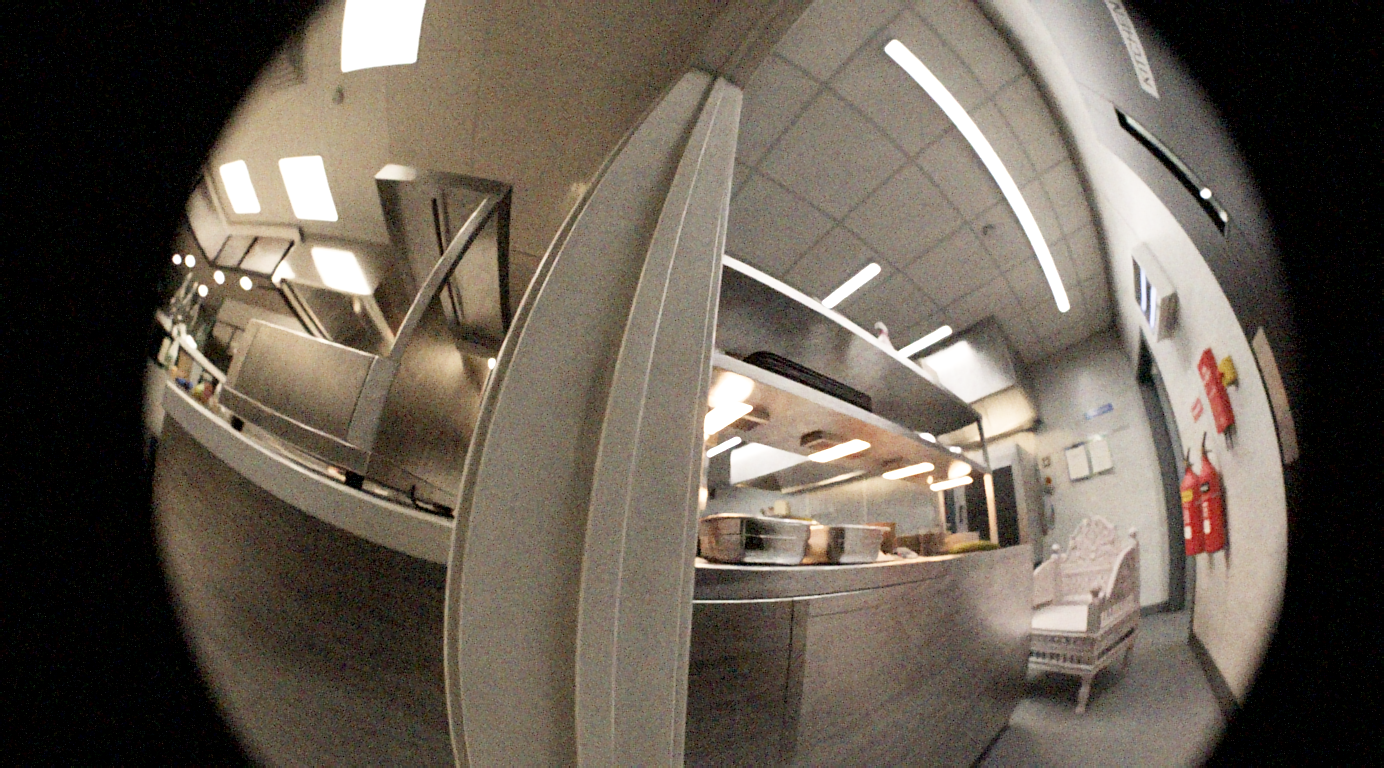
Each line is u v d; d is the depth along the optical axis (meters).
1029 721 0.718
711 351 0.310
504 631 0.158
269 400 0.154
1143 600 1.027
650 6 0.521
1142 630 0.806
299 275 0.844
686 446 0.263
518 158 1.074
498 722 0.130
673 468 0.252
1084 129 0.465
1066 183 0.934
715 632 0.333
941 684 0.509
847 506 4.686
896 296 2.222
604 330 0.255
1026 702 0.891
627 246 0.290
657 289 0.279
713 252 0.346
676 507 0.244
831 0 0.554
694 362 0.290
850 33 0.690
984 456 1.403
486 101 0.746
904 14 0.523
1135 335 1.188
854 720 0.382
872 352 1.069
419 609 0.193
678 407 0.269
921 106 0.938
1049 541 2.124
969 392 2.292
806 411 0.836
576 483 0.213
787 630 0.377
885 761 0.382
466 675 0.133
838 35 0.713
